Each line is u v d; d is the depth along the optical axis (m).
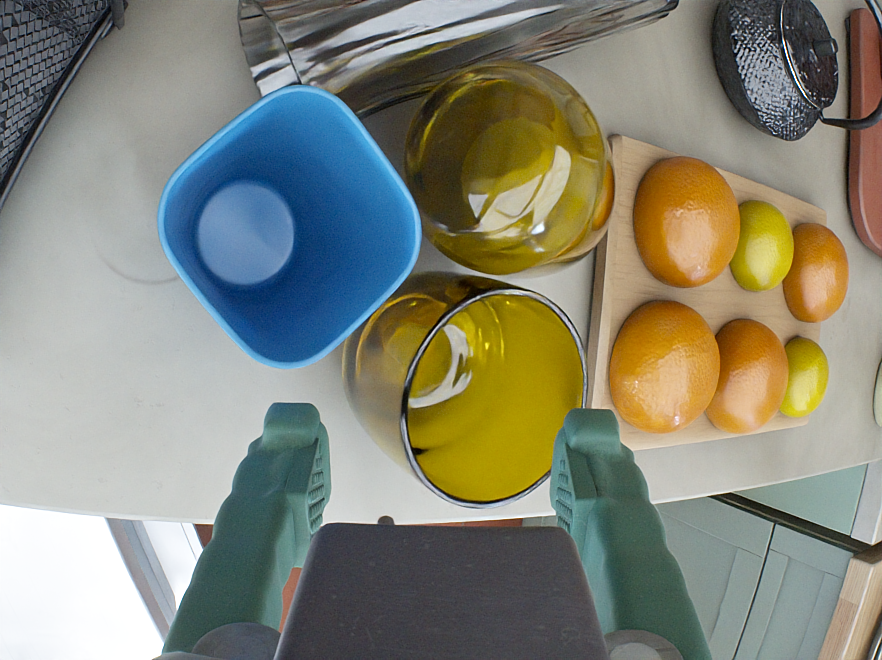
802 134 0.360
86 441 0.228
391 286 0.175
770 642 0.719
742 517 0.814
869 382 0.513
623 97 0.333
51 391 0.221
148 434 0.240
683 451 0.379
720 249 0.305
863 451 0.524
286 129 0.189
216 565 0.113
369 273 0.192
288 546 0.135
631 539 0.125
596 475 0.148
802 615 0.681
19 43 0.186
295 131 0.190
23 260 0.212
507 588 0.059
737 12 0.326
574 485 0.144
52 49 0.193
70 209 0.219
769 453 0.429
